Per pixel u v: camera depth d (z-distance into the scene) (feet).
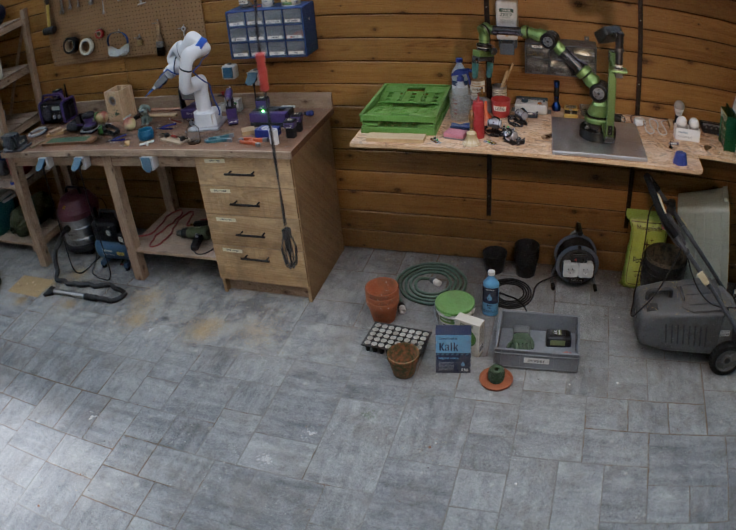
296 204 10.605
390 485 8.151
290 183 10.395
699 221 9.732
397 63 10.770
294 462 8.611
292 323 11.241
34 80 13.001
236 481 8.373
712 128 9.191
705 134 9.162
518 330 10.258
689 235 9.135
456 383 9.658
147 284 12.660
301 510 7.905
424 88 10.654
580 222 11.349
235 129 11.090
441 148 9.156
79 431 9.261
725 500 6.954
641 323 9.089
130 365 10.572
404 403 9.408
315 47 10.884
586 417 8.756
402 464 8.437
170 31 11.527
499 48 10.092
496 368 9.535
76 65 12.645
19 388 10.151
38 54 12.758
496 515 7.554
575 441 8.411
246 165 10.451
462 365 9.747
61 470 8.551
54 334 11.452
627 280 11.118
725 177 9.909
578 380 9.412
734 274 10.810
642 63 9.414
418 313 11.186
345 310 11.432
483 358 10.069
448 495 7.917
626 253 10.977
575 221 11.371
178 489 8.275
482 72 10.412
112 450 8.917
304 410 9.453
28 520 7.662
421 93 10.504
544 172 11.054
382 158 11.867
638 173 10.478
